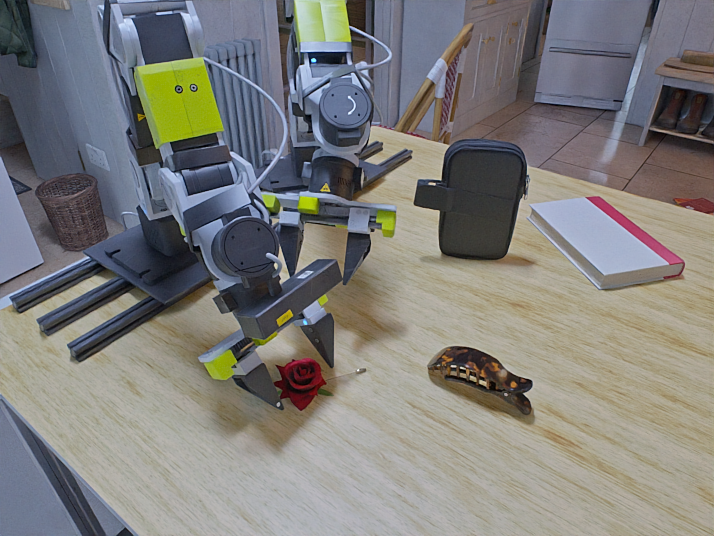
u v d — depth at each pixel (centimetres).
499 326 68.5
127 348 65.0
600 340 66.2
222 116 215.8
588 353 64.3
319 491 49.2
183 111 52.5
